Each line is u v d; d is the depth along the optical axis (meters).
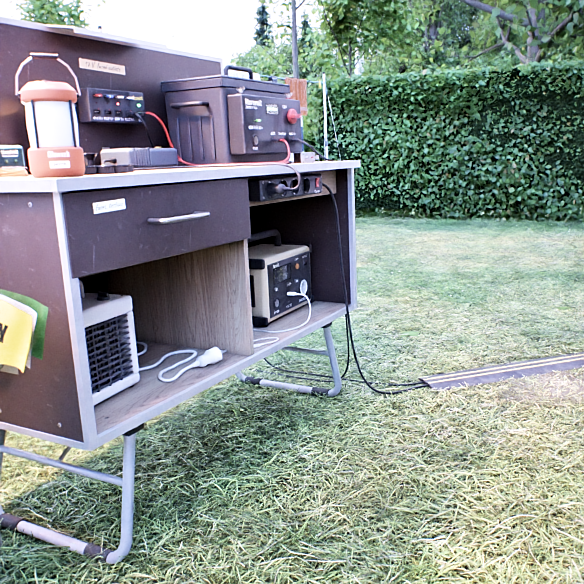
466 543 1.222
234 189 1.370
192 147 1.739
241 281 1.464
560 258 4.283
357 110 6.775
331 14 10.835
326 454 1.630
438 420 1.804
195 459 1.605
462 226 6.231
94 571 1.169
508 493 1.421
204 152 1.723
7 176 1.139
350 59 11.167
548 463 1.547
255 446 1.677
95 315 1.194
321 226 1.974
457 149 6.425
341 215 1.933
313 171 1.790
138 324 1.647
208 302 1.523
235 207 1.378
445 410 1.849
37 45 1.435
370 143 6.828
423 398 1.958
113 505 1.407
